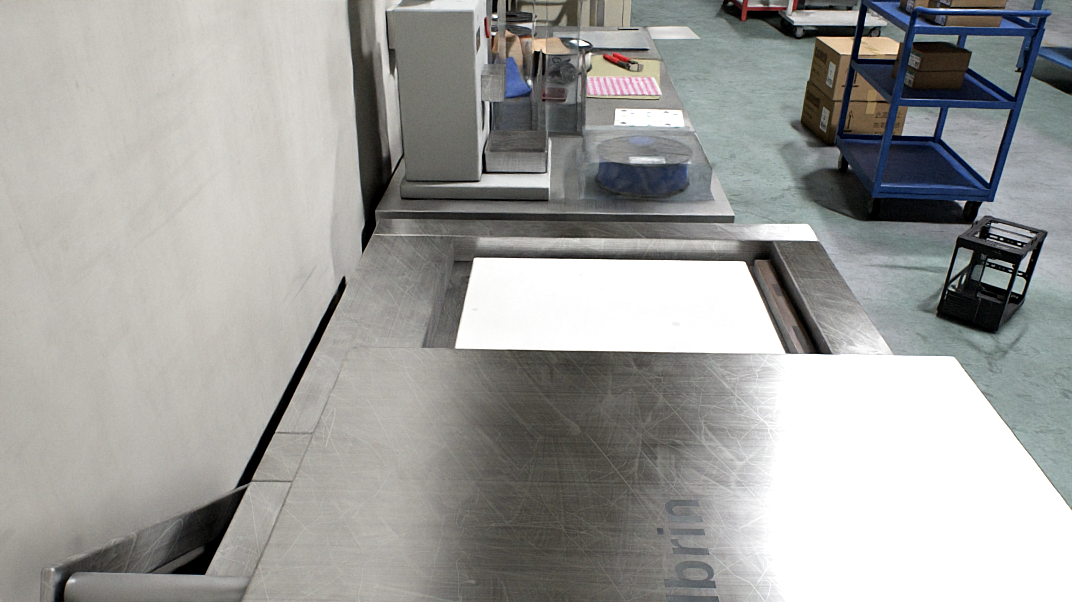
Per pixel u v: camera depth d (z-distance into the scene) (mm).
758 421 703
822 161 4219
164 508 805
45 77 608
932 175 3610
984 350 2630
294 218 1191
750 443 677
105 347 695
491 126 1980
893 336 2705
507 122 2066
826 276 1251
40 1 601
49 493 621
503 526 593
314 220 1289
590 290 1273
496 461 656
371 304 1171
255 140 1032
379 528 591
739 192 3835
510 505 612
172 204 812
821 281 1236
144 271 759
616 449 670
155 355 783
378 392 739
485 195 1620
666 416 709
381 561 564
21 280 584
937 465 653
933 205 3701
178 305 829
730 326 1178
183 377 842
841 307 1166
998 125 4778
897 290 2987
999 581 550
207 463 904
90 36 666
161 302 793
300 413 945
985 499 619
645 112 2157
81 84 654
